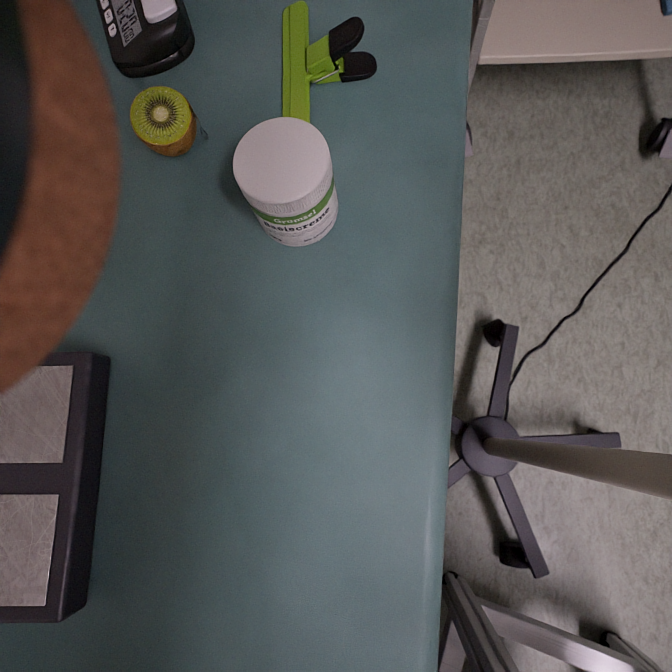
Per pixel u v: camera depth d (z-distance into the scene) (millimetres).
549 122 1039
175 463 330
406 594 297
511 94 1064
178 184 381
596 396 900
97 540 323
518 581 841
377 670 289
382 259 350
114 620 311
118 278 367
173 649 303
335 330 341
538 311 947
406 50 389
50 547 293
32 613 286
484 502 877
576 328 932
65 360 321
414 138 370
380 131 374
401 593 298
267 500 319
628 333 920
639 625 809
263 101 391
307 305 347
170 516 322
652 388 893
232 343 346
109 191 50
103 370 335
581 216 983
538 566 742
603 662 685
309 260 355
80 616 313
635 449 872
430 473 313
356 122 378
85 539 308
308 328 343
